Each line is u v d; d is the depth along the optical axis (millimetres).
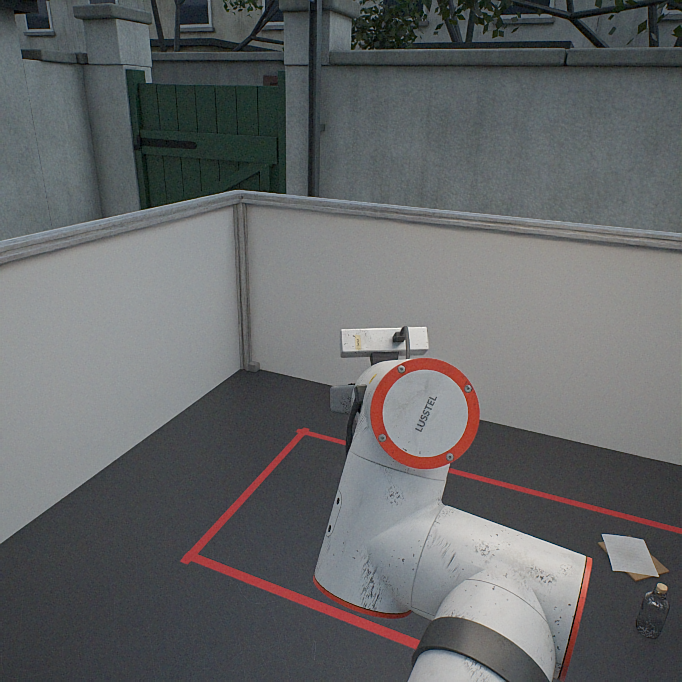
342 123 2372
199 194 2822
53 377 1138
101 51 2736
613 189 2037
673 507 1253
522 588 344
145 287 1343
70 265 1127
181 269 1458
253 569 1051
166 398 1498
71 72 2779
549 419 1500
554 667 331
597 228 1261
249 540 1120
